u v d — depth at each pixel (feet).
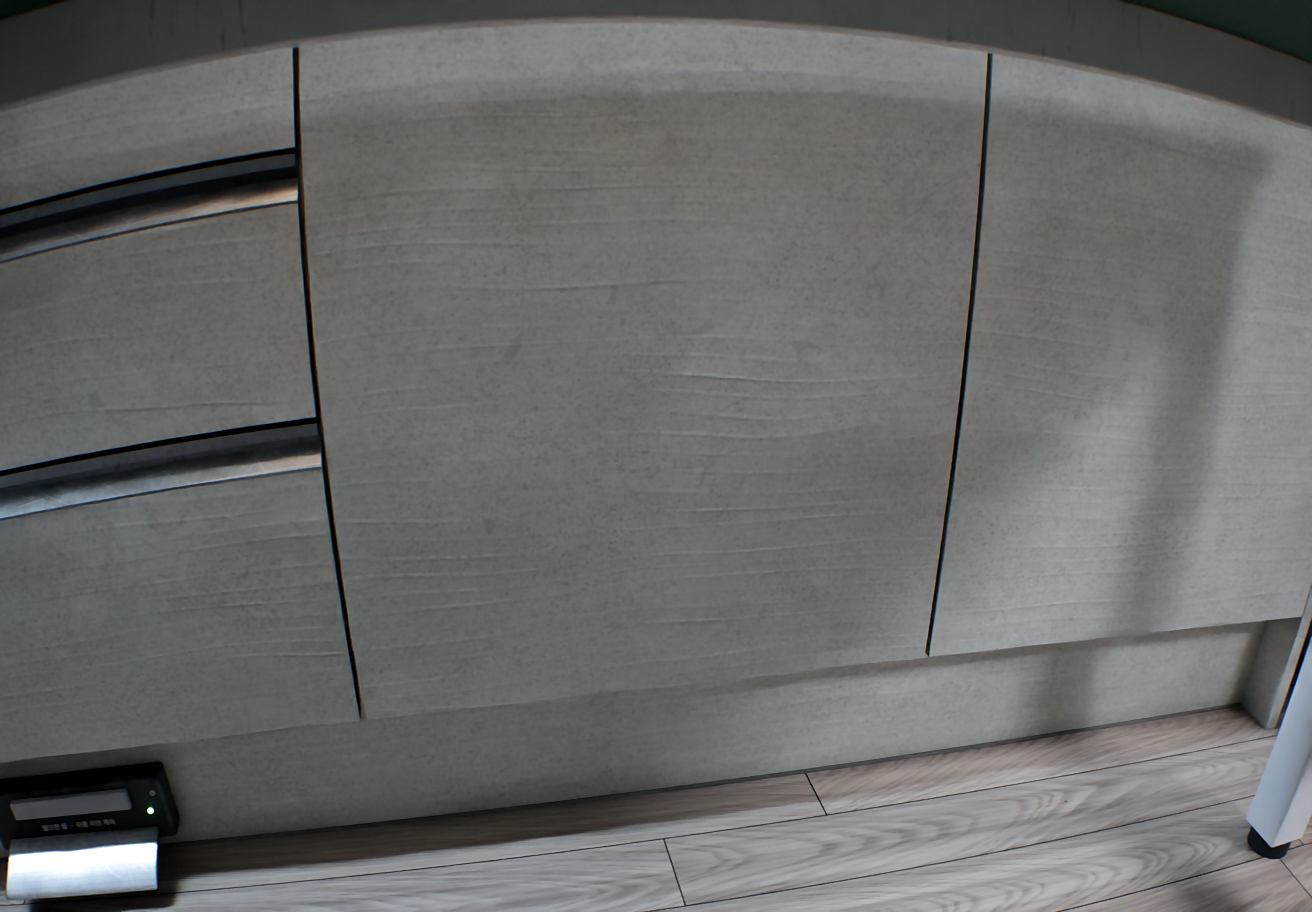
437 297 2.247
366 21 1.284
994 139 2.296
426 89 1.969
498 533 2.609
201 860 3.051
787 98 2.154
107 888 2.784
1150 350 2.721
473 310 2.285
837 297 2.462
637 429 2.543
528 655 2.821
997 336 2.607
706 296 2.393
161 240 1.992
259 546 2.466
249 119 1.899
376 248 2.147
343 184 2.044
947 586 3.010
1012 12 1.494
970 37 1.510
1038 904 2.989
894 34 1.488
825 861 3.152
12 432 2.117
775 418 2.608
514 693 2.875
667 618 2.858
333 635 2.649
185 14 1.186
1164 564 3.160
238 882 2.982
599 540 2.685
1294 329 2.775
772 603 2.907
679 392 2.514
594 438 2.531
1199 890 3.015
